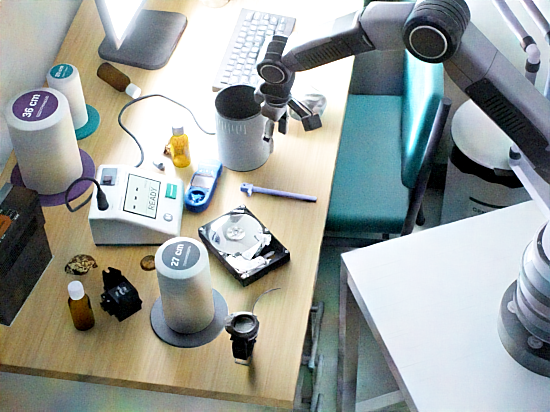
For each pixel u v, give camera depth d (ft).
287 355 5.716
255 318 5.564
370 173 7.827
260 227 6.251
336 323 8.847
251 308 5.940
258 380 5.614
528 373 5.862
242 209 6.351
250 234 6.216
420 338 6.047
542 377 5.842
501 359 5.931
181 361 5.713
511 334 5.862
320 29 5.220
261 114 5.784
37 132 6.173
